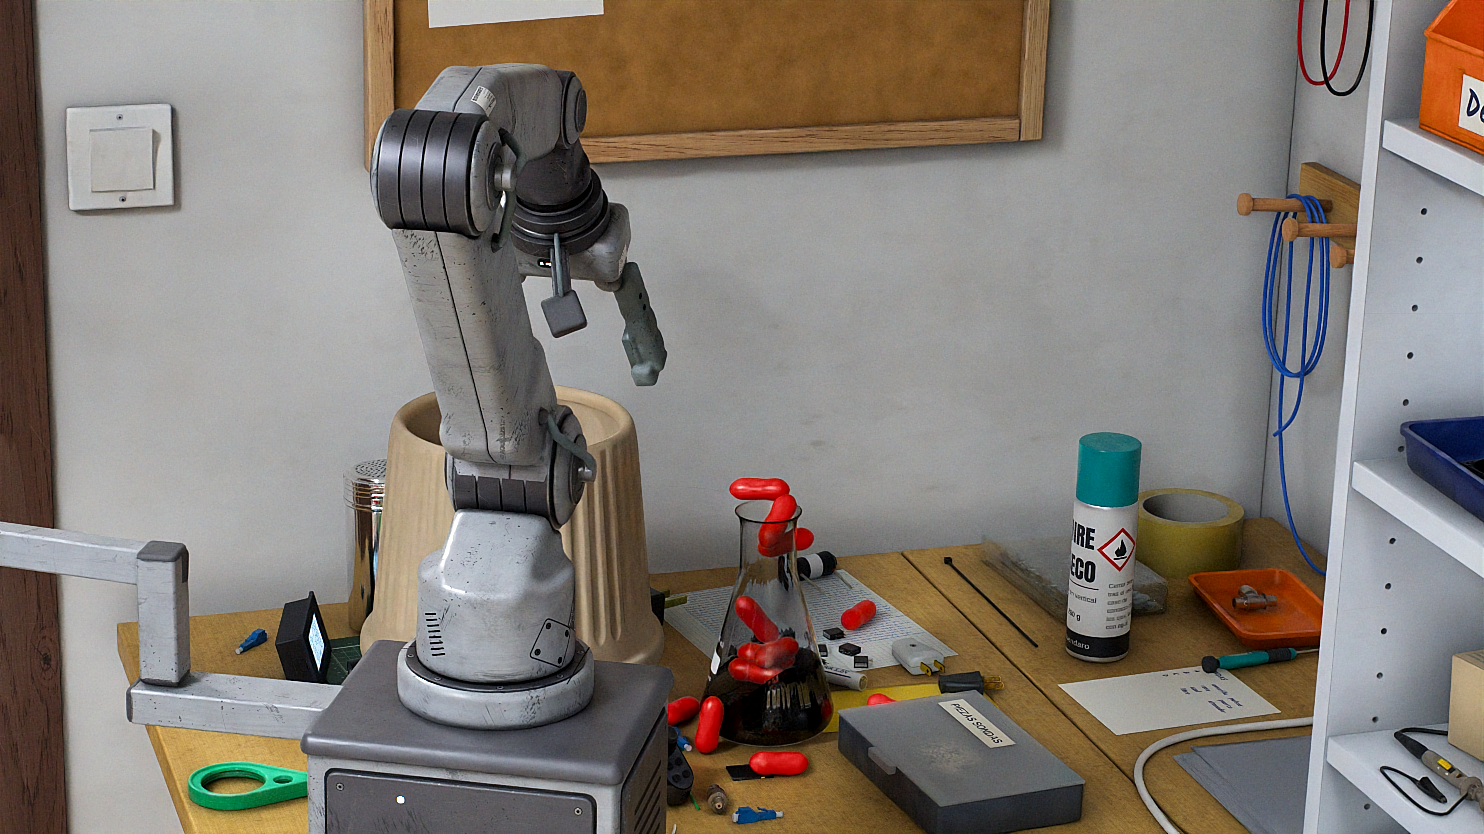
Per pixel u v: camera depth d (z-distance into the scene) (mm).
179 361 2716
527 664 2022
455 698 2014
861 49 2803
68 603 2752
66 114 2616
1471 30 2023
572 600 2046
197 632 2722
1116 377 2996
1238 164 2967
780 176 2831
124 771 2815
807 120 2808
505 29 2699
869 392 2923
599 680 2098
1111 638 2702
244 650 2684
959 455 2971
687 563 2920
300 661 2590
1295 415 2916
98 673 2780
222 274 2704
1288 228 2775
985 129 2853
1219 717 2610
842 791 2460
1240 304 3013
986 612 2811
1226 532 2897
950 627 2776
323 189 2708
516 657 2017
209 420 2740
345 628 2738
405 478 2485
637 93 2752
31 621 2738
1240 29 2925
